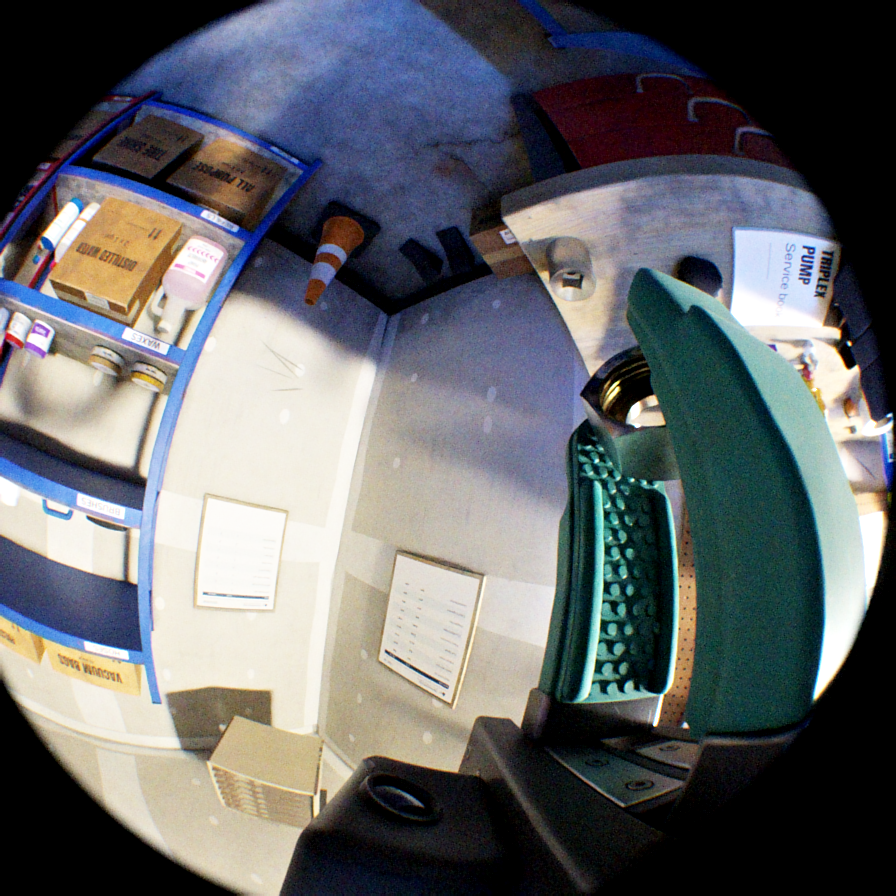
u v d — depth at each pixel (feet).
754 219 0.195
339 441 4.493
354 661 3.540
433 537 3.270
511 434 2.951
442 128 1.835
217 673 2.704
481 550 2.826
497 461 2.984
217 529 3.037
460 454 3.330
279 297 3.642
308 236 3.701
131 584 2.067
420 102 1.509
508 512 2.748
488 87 1.200
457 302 4.067
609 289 0.757
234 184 1.749
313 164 2.259
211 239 1.813
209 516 2.972
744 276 0.375
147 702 1.718
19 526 0.860
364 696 3.224
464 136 1.903
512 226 0.649
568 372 2.659
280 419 3.771
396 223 3.392
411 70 1.083
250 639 3.197
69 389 1.565
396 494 3.855
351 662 3.574
